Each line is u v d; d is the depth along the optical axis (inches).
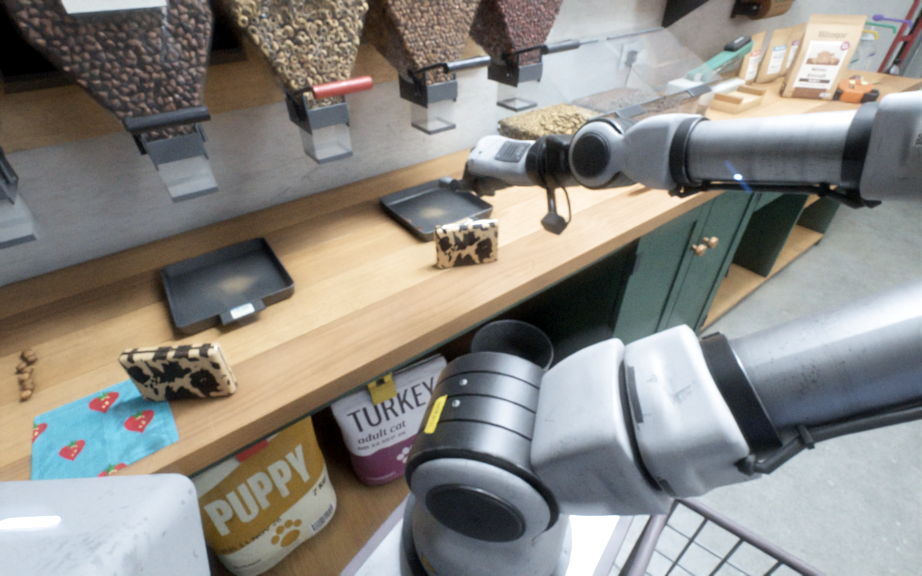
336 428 59.09
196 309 31.13
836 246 96.22
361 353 27.68
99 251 36.95
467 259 34.53
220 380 24.37
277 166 42.24
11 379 26.56
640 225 39.71
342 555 46.80
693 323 67.10
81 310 31.53
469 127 53.60
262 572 44.87
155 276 34.63
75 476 21.54
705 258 56.07
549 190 20.62
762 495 53.86
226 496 38.74
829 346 9.32
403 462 51.13
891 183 11.16
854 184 12.15
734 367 10.00
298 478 42.50
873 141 11.29
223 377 24.27
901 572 47.11
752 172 14.00
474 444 11.94
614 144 17.00
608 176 17.55
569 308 53.63
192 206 39.52
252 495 40.08
